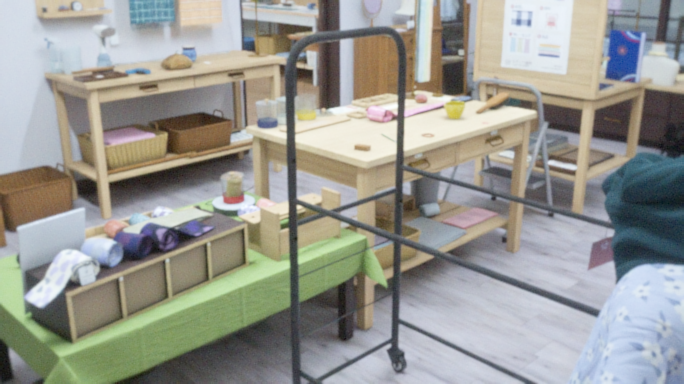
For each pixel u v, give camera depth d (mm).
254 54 4833
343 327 2839
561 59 3950
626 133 5628
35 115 4242
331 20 5836
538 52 4040
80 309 2006
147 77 4072
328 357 2743
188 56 4482
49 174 4320
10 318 2189
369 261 2743
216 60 4635
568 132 6053
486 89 4386
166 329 2165
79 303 2000
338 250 2636
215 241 2359
